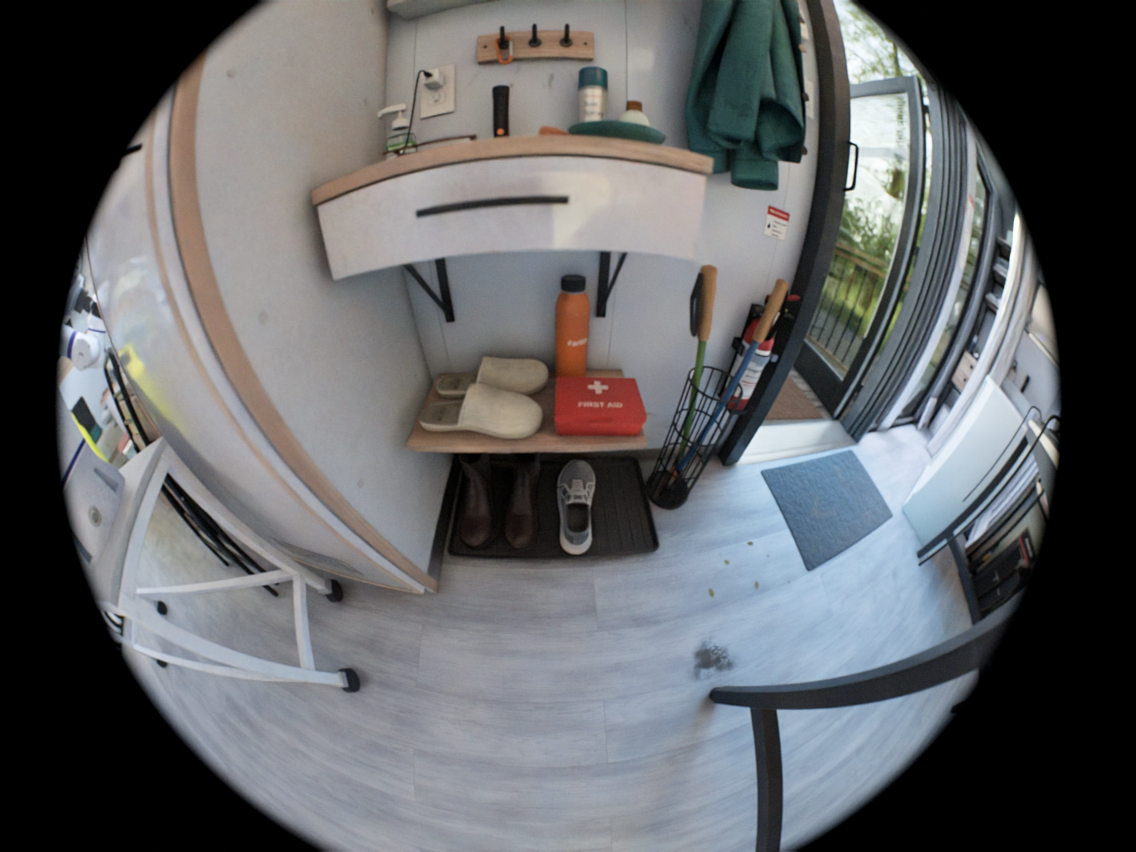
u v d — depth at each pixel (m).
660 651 0.500
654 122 0.338
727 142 0.289
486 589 0.636
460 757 0.275
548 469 0.945
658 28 0.176
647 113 0.326
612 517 0.806
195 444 0.190
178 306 0.076
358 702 0.325
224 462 0.213
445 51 0.211
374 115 0.256
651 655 0.495
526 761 0.286
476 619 0.571
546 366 0.710
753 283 0.555
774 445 1.000
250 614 0.380
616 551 0.722
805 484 0.832
